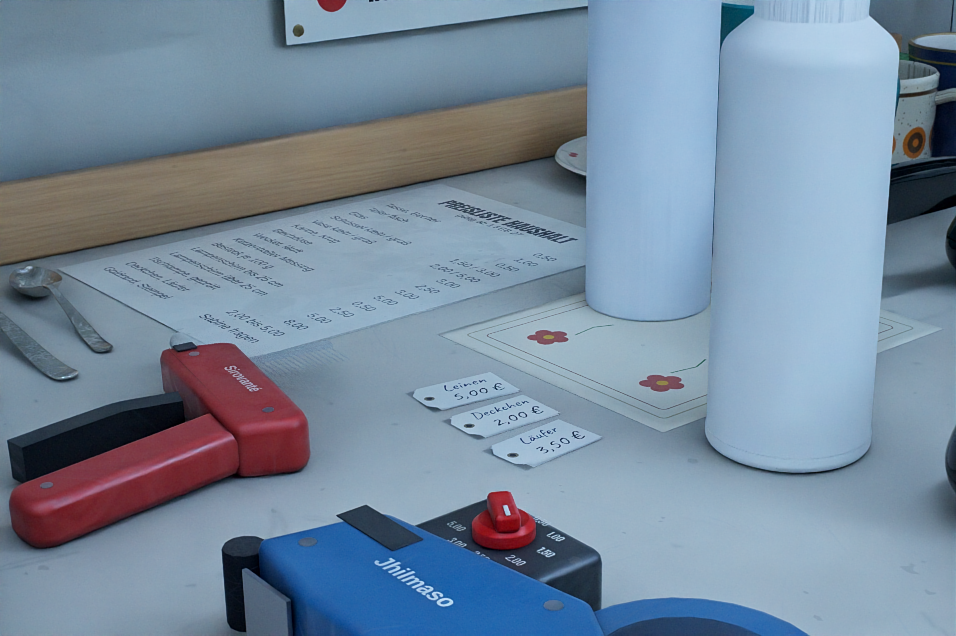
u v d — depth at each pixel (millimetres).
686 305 853
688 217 836
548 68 1210
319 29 1066
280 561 519
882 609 564
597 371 785
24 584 590
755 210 639
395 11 1099
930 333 829
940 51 1065
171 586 587
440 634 473
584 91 1206
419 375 784
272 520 637
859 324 653
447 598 493
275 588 522
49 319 871
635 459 687
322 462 689
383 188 1118
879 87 621
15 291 918
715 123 837
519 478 671
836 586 580
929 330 834
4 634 557
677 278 845
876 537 616
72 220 982
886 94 626
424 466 683
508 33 1178
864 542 612
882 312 861
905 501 645
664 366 790
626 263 843
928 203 840
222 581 590
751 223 642
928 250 968
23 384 780
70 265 964
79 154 999
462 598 493
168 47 1016
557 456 691
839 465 671
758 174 633
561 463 684
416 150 1126
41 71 969
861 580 584
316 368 795
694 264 848
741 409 670
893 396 750
